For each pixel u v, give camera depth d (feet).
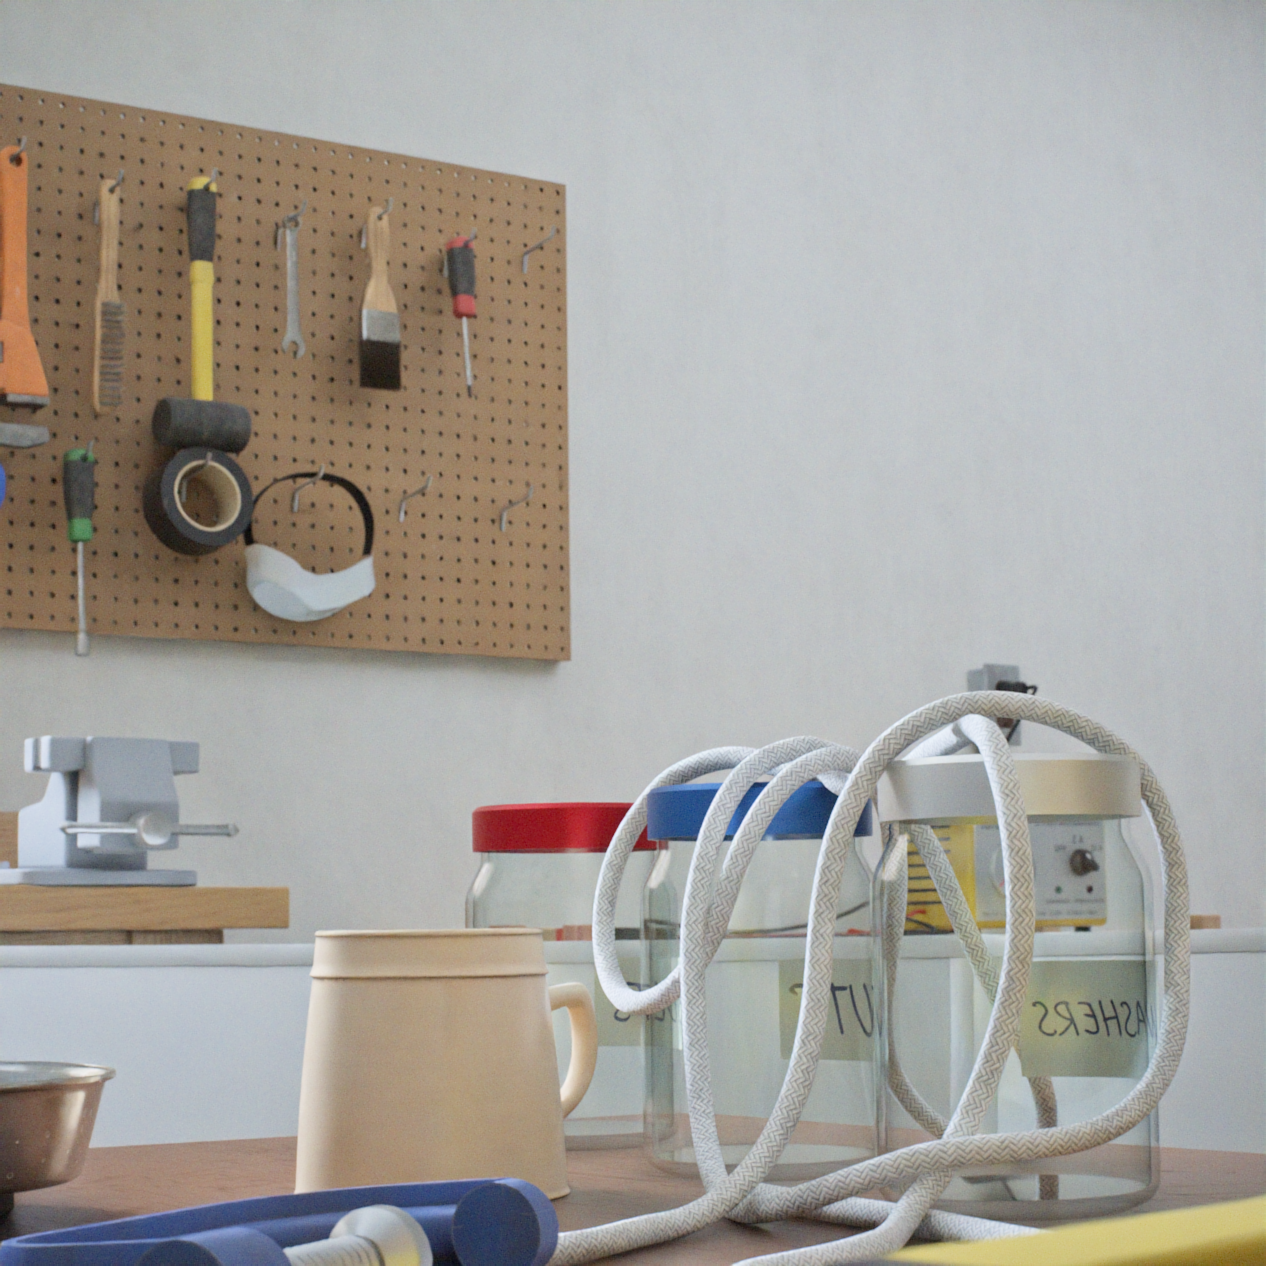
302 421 9.990
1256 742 13.237
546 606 10.586
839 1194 2.224
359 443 10.134
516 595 10.502
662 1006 2.739
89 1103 2.408
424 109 10.574
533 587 10.556
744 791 2.729
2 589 9.180
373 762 10.119
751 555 11.362
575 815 3.155
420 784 10.236
